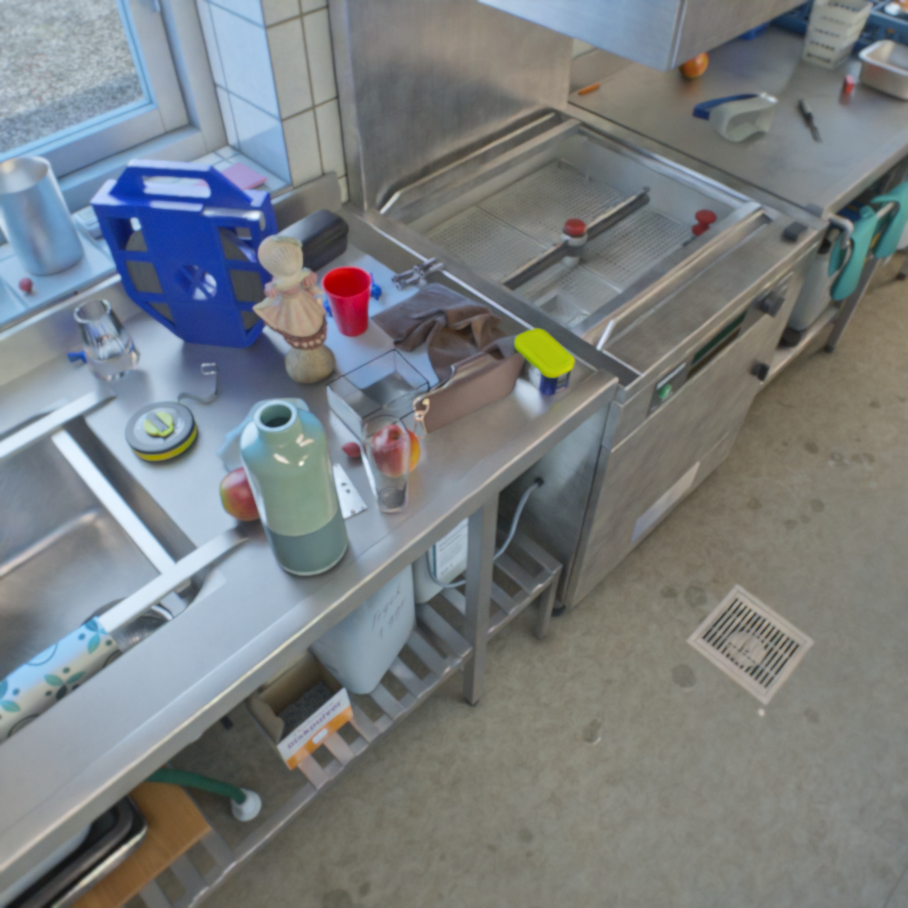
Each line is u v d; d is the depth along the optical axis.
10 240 1.147
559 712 1.683
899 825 1.522
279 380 1.149
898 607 1.841
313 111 1.291
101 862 1.153
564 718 1.674
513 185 1.711
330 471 0.833
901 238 1.803
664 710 1.684
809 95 1.747
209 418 1.101
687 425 1.504
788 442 2.180
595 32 0.846
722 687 1.717
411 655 1.770
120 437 1.078
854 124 1.660
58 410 1.097
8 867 0.716
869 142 1.610
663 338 1.211
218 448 1.065
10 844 0.724
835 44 1.795
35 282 1.177
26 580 1.196
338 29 1.199
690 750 1.627
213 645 0.876
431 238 1.585
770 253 1.355
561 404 1.096
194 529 0.978
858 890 1.448
